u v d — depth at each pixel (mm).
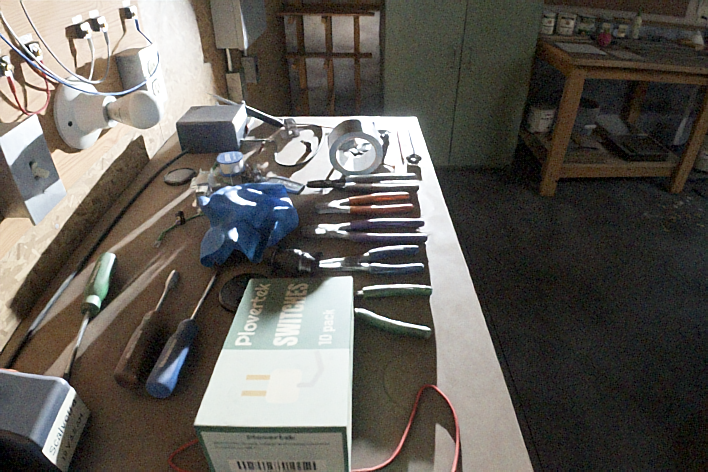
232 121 848
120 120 572
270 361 352
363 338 485
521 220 2241
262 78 1916
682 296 1759
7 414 287
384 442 380
